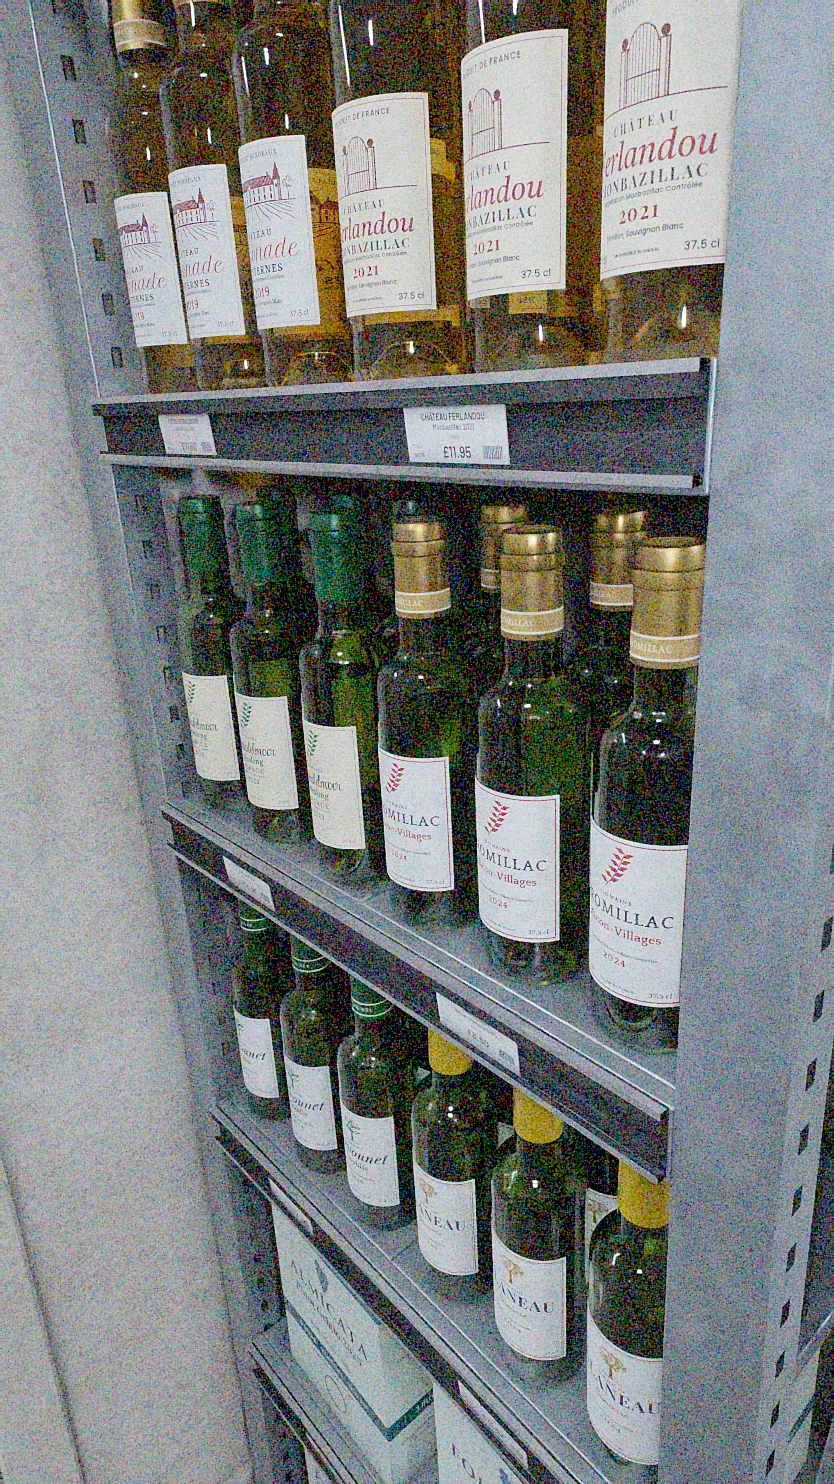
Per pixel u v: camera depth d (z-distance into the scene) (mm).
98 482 690
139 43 563
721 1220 412
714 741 345
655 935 422
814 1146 400
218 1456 1097
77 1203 884
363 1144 699
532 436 370
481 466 386
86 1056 851
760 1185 389
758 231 284
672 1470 490
